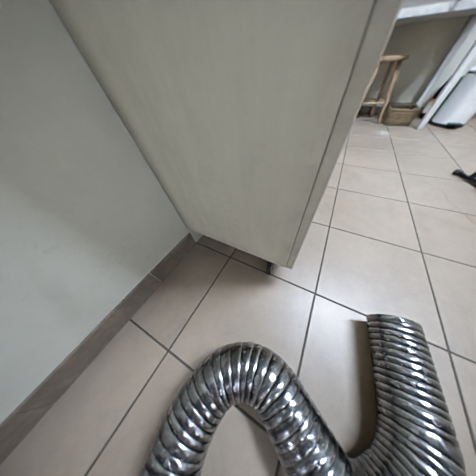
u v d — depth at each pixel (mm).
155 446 239
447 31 1230
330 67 124
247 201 291
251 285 494
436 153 1029
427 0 940
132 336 418
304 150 179
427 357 284
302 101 148
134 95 232
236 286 495
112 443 299
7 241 219
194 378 290
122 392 346
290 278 502
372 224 639
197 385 276
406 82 1494
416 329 312
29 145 209
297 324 415
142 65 193
